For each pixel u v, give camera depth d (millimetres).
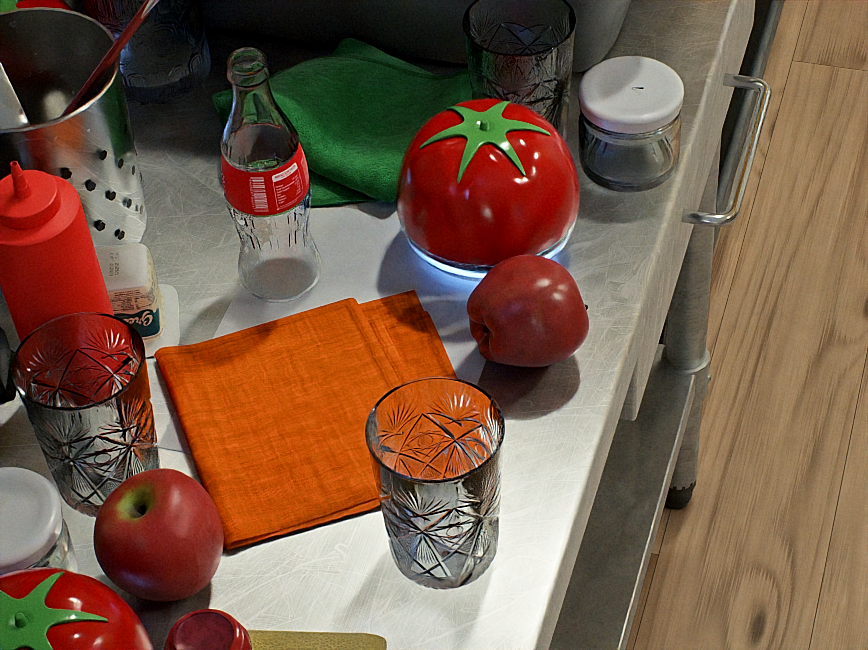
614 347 1168
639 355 1309
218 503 1089
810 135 2639
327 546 1075
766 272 2462
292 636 1008
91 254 1068
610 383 1148
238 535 1073
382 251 1235
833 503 2200
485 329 1139
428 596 1048
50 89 1252
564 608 1828
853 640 2071
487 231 1154
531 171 1152
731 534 2177
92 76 1166
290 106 1273
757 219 2530
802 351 2364
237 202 1149
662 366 2035
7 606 938
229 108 1340
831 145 2623
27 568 971
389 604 1046
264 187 1135
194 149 1315
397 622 1037
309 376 1157
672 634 2089
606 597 1834
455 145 1158
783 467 2240
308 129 1274
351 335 1179
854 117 2660
